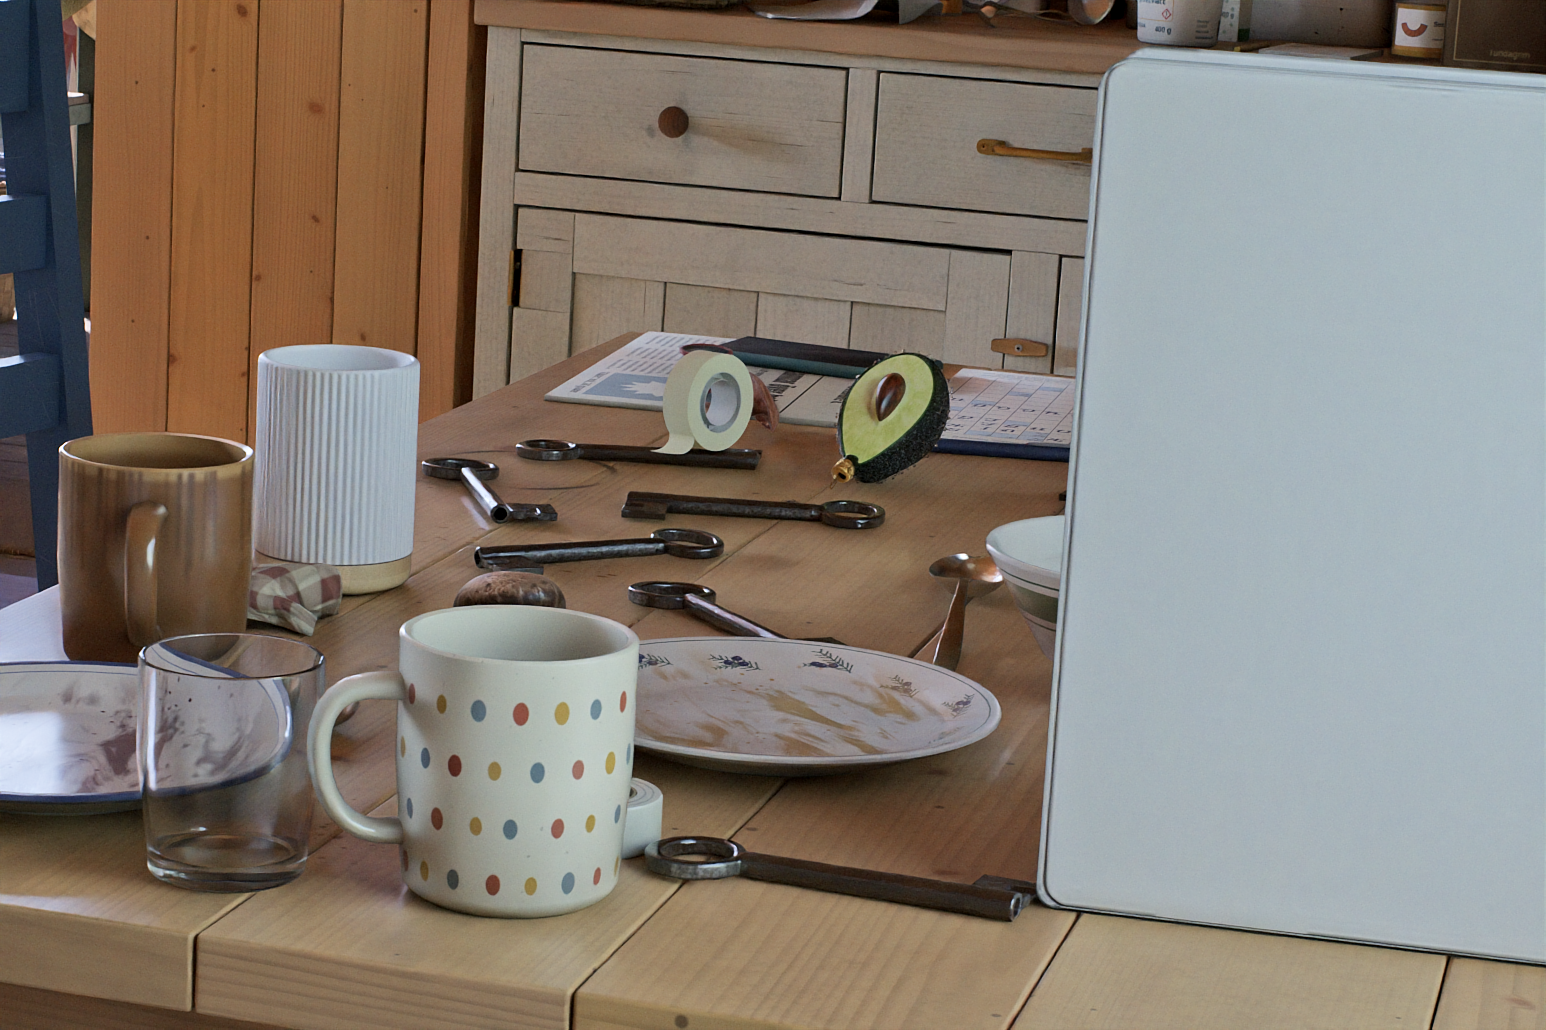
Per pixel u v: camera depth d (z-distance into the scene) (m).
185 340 3.937
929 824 1.316
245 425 3.937
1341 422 1.169
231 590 1.457
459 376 3.876
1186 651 1.195
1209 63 1.156
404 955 1.137
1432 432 1.164
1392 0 3.754
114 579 1.436
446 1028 1.127
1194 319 1.172
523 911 1.175
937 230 3.646
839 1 3.709
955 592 1.637
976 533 1.839
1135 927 1.209
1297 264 1.162
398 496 1.619
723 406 1.975
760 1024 1.098
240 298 3.909
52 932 1.159
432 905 1.188
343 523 1.604
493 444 2.003
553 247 3.762
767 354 2.297
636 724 1.402
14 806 1.234
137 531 1.405
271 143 3.865
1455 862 1.190
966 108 3.614
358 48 3.817
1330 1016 1.131
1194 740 1.200
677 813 1.311
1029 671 1.555
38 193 2.397
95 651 1.448
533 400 2.150
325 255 3.873
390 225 3.846
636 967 1.139
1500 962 1.195
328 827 1.268
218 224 3.900
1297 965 1.179
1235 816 1.202
